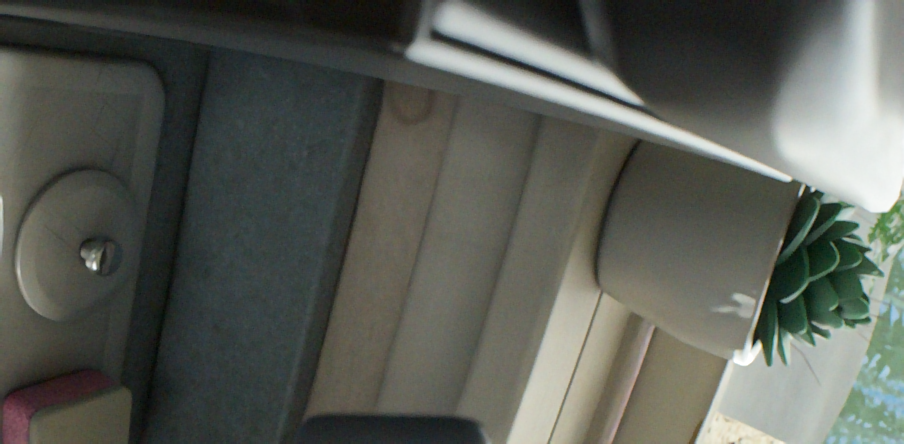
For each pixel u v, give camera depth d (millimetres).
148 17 60
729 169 267
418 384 400
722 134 54
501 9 50
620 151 292
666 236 283
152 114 438
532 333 310
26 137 396
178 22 58
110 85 413
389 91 397
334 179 407
